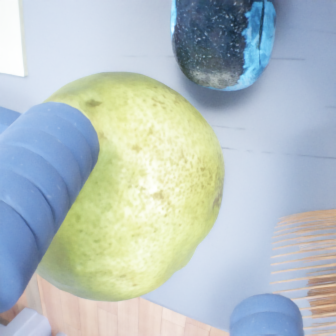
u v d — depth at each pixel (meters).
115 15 0.158
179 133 0.119
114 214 0.110
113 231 0.111
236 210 0.174
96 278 0.118
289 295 0.181
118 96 0.115
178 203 0.119
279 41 0.137
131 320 1.520
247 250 0.180
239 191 0.169
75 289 0.123
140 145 0.112
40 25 0.175
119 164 0.109
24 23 0.178
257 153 0.158
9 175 0.057
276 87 0.144
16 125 0.070
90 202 0.107
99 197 0.108
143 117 0.114
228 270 0.189
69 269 0.116
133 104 0.115
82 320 1.660
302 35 0.133
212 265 0.192
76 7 0.163
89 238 0.110
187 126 0.122
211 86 0.130
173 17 0.123
